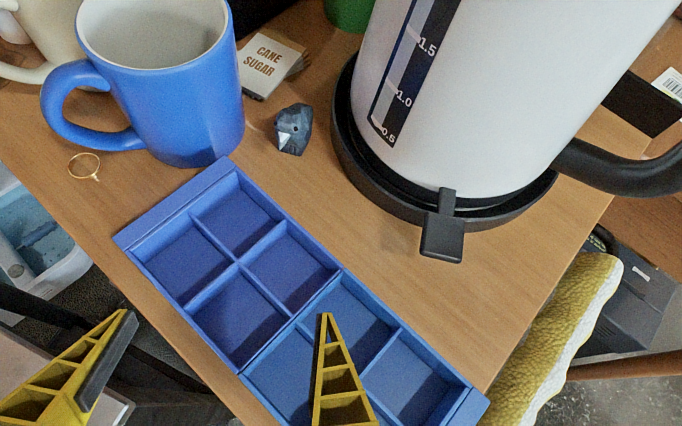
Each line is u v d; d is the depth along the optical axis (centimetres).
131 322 13.3
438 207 24.9
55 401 10.2
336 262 24.0
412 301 26.4
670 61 48.2
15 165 27.4
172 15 25.4
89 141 24.2
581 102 19.8
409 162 25.0
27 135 28.4
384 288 26.5
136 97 21.6
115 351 12.4
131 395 28.4
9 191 103.4
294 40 34.9
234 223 27.0
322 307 25.3
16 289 60.9
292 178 29.2
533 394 28.3
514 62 17.5
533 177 26.1
